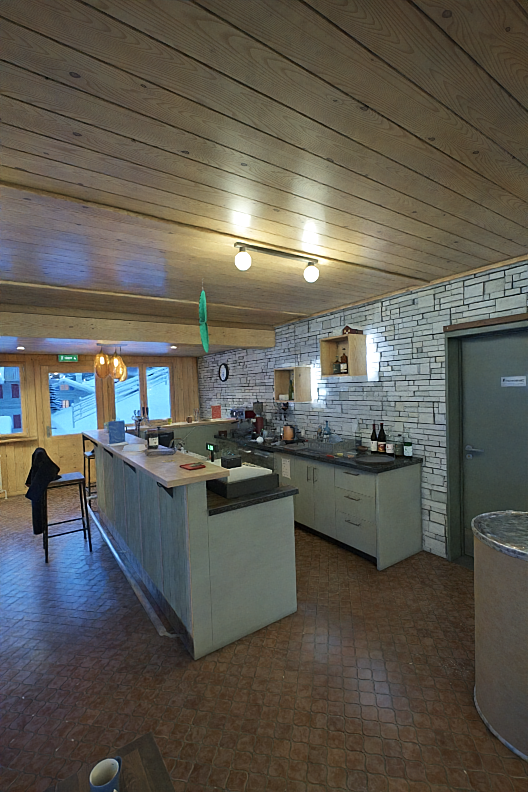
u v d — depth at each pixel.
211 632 2.231
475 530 1.738
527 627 1.515
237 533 2.324
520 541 1.606
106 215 1.781
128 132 1.246
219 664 2.137
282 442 4.455
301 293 3.517
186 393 7.491
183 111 1.161
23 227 1.926
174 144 1.315
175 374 7.353
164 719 1.793
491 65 1.030
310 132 1.277
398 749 1.607
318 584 2.958
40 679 2.072
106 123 1.201
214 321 4.756
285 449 4.148
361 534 3.283
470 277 2.992
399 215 1.940
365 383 3.950
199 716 1.803
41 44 0.922
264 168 1.479
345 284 3.254
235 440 5.062
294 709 1.825
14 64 0.978
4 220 1.845
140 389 6.964
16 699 1.942
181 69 1.008
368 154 1.412
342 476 3.441
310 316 4.564
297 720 1.763
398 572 3.097
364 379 3.957
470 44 0.963
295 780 1.497
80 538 4.057
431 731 1.684
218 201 1.727
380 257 2.581
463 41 0.954
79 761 1.605
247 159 1.417
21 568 3.407
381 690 1.918
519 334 2.897
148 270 2.686
